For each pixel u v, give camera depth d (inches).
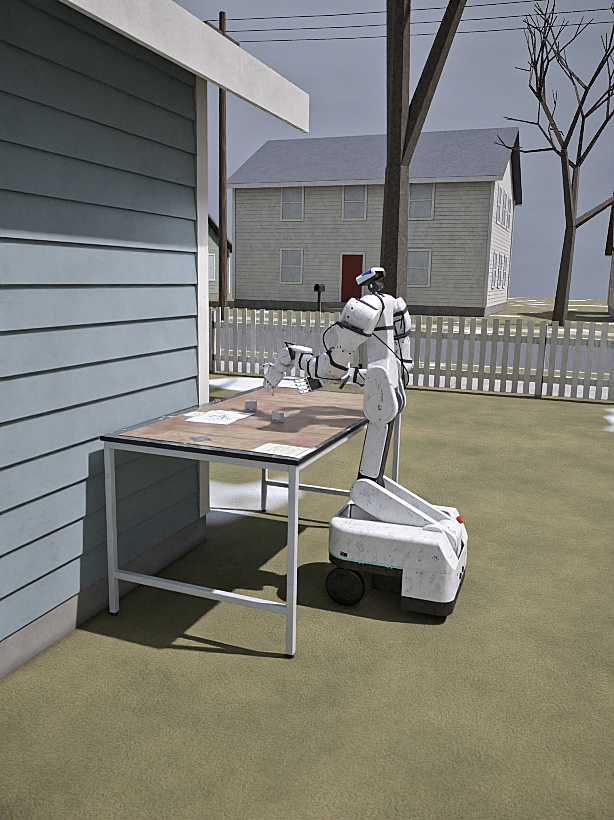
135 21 91.00
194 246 141.14
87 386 113.90
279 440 113.92
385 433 125.76
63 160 104.63
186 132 135.14
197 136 138.11
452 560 120.10
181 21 100.87
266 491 175.23
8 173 94.58
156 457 135.31
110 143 114.20
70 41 103.64
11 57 93.63
